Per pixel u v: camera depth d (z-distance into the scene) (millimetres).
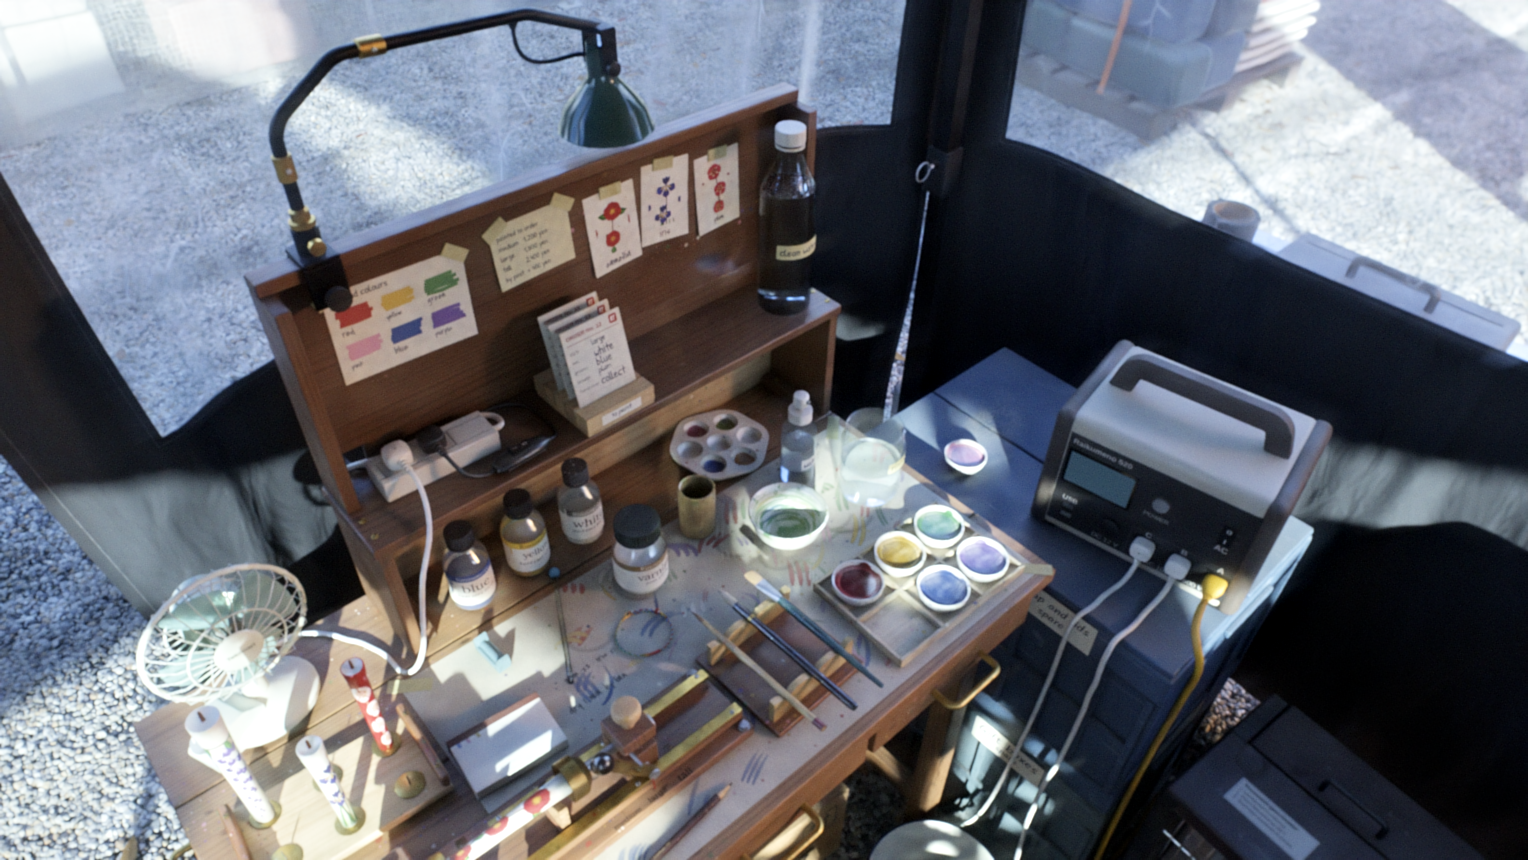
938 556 1136
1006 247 1633
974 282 1704
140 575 1061
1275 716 1351
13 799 1640
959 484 1338
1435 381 1244
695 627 1060
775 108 1112
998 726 1434
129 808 1639
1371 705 1580
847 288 1734
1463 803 1516
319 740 796
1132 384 1185
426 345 952
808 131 1098
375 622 1055
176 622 846
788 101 1094
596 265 1047
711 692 984
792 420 1158
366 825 875
